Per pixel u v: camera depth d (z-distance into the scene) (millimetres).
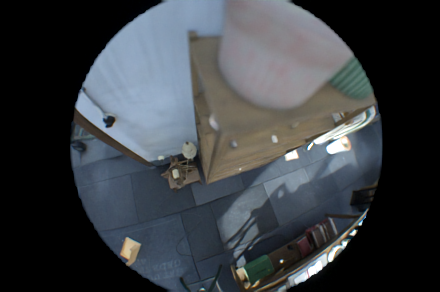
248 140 663
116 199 1610
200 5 369
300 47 202
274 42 212
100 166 1704
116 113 687
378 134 2942
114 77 496
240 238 1705
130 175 1745
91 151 1743
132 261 1303
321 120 792
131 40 394
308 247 1584
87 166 1663
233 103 356
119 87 550
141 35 394
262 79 290
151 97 682
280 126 386
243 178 1987
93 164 1692
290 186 2060
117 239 1443
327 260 1046
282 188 2029
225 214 1782
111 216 1526
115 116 690
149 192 1719
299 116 379
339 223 1970
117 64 452
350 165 2399
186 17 394
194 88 639
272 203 1928
